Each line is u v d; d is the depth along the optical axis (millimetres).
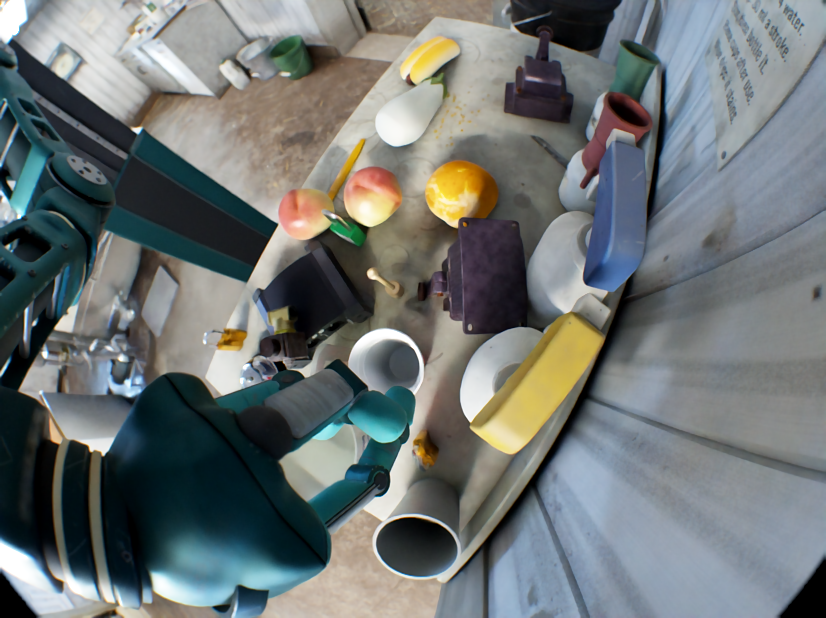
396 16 1841
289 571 60
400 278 440
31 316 71
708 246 166
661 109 362
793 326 60
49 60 872
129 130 425
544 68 378
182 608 1109
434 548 284
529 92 408
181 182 610
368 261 455
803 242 60
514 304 302
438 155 472
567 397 298
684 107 261
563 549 157
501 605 156
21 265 63
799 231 64
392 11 1871
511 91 437
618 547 106
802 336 52
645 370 202
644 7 591
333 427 157
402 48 1714
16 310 52
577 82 454
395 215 463
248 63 1736
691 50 231
